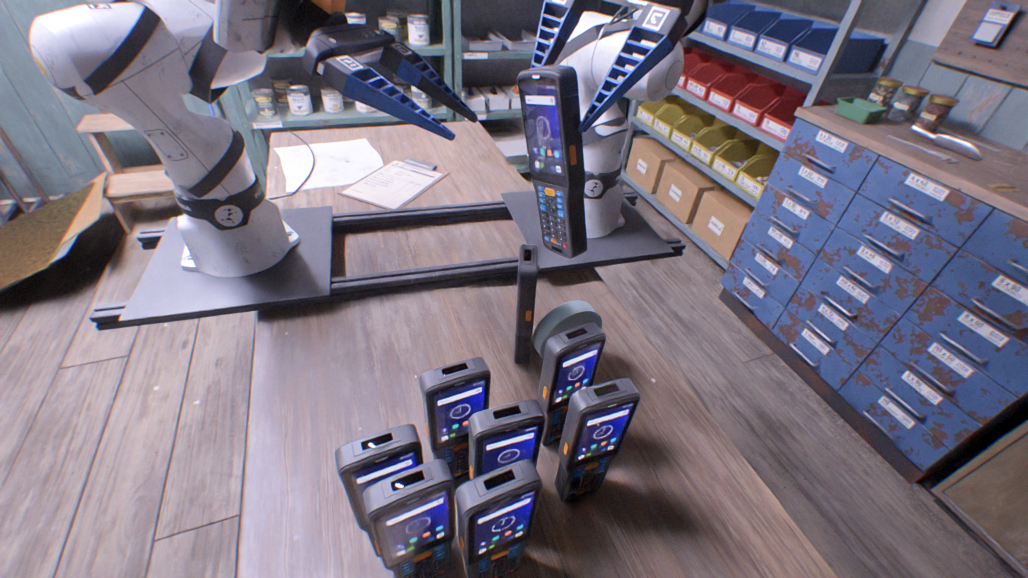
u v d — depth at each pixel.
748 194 2.184
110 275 2.113
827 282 1.732
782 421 1.786
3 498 1.346
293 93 2.341
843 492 1.577
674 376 0.720
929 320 1.437
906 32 1.753
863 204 1.560
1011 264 1.205
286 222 0.897
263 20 0.412
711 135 2.497
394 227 0.976
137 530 1.309
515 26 2.850
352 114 2.504
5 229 2.182
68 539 1.278
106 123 2.211
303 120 2.388
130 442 1.508
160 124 0.595
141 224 2.435
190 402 1.640
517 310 0.625
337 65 0.400
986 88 1.586
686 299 2.321
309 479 0.549
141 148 2.538
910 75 1.786
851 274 1.641
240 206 0.711
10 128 2.283
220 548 1.291
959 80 1.650
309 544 0.494
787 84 2.262
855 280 1.632
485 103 2.845
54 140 2.376
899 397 1.563
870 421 1.672
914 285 1.459
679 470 0.597
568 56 0.783
